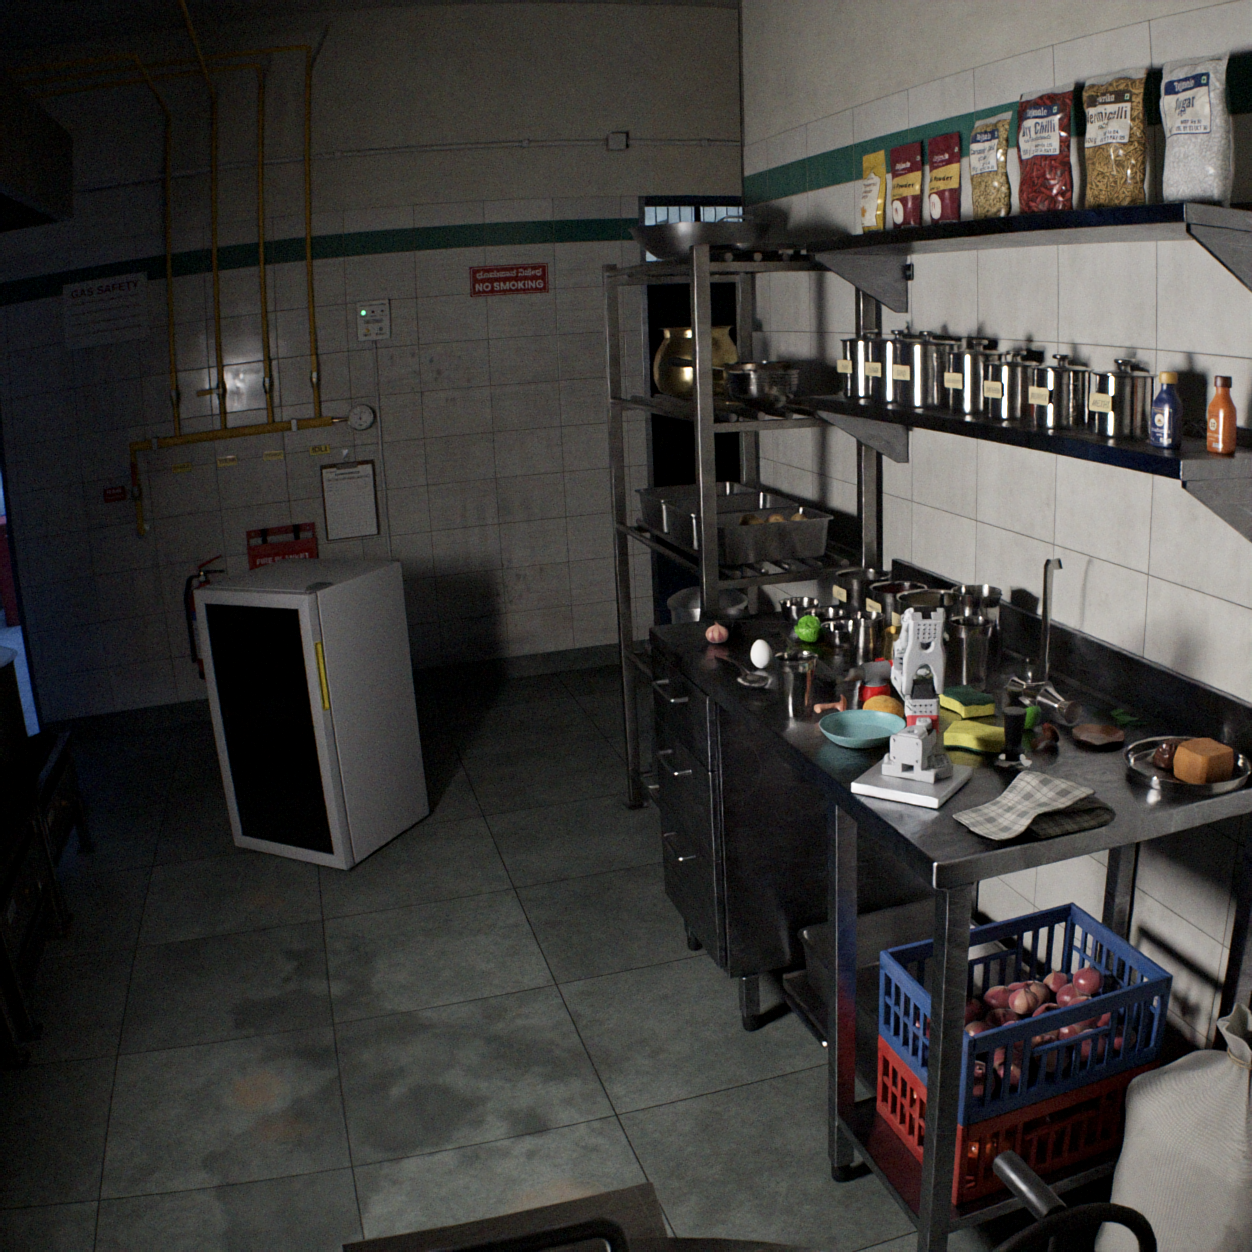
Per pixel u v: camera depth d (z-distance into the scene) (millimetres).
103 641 4534
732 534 2929
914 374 2334
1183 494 1952
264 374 4417
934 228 2087
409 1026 2673
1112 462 1726
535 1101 2412
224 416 4430
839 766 1911
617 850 3599
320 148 4324
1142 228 1630
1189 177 1578
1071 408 1931
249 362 4474
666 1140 2294
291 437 4634
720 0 4628
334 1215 2029
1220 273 1764
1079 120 2013
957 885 1591
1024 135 1936
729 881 2539
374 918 3177
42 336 4074
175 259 4220
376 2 4120
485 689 5158
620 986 2860
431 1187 2131
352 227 4477
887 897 2712
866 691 2205
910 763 1786
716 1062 2555
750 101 3435
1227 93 1646
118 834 3676
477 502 5024
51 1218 1895
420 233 4595
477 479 4996
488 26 4422
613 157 4809
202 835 3686
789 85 3158
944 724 2090
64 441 4240
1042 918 2109
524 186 4705
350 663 3378
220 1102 2338
